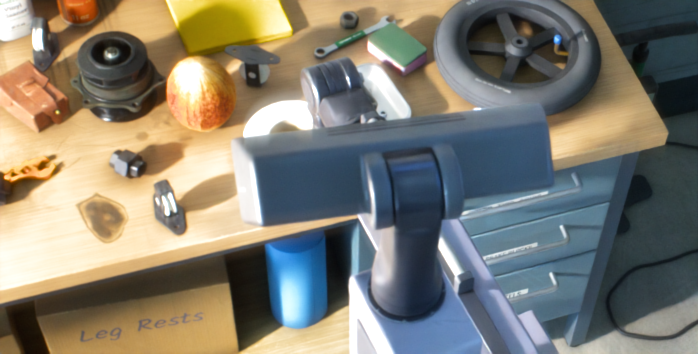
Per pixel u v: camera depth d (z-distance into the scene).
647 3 2.941
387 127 0.985
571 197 2.321
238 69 2.166
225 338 2.459
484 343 1.463
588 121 2.229
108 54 1.993
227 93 2.015
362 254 2.209
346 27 2.261
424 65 2.244
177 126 2.070
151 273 2.298
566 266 2.525
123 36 2.023
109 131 2.041
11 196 1.936
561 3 2.323
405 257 0.985
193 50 2.154
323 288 2.519
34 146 1.999
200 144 2.056
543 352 1.651
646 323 2.951
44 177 1.958
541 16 2.314
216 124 2.036
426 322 1.061
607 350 2.888
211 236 1.953
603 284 2.998
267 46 2.208
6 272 1.855
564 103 2.197
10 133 2.006
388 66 2.228
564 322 2.915
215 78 1.990
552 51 2.318
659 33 2.681
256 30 2.206
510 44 2.242
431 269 1.013
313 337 2.568
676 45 3.123
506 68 2.227
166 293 2.278
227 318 2.405
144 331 2.350
